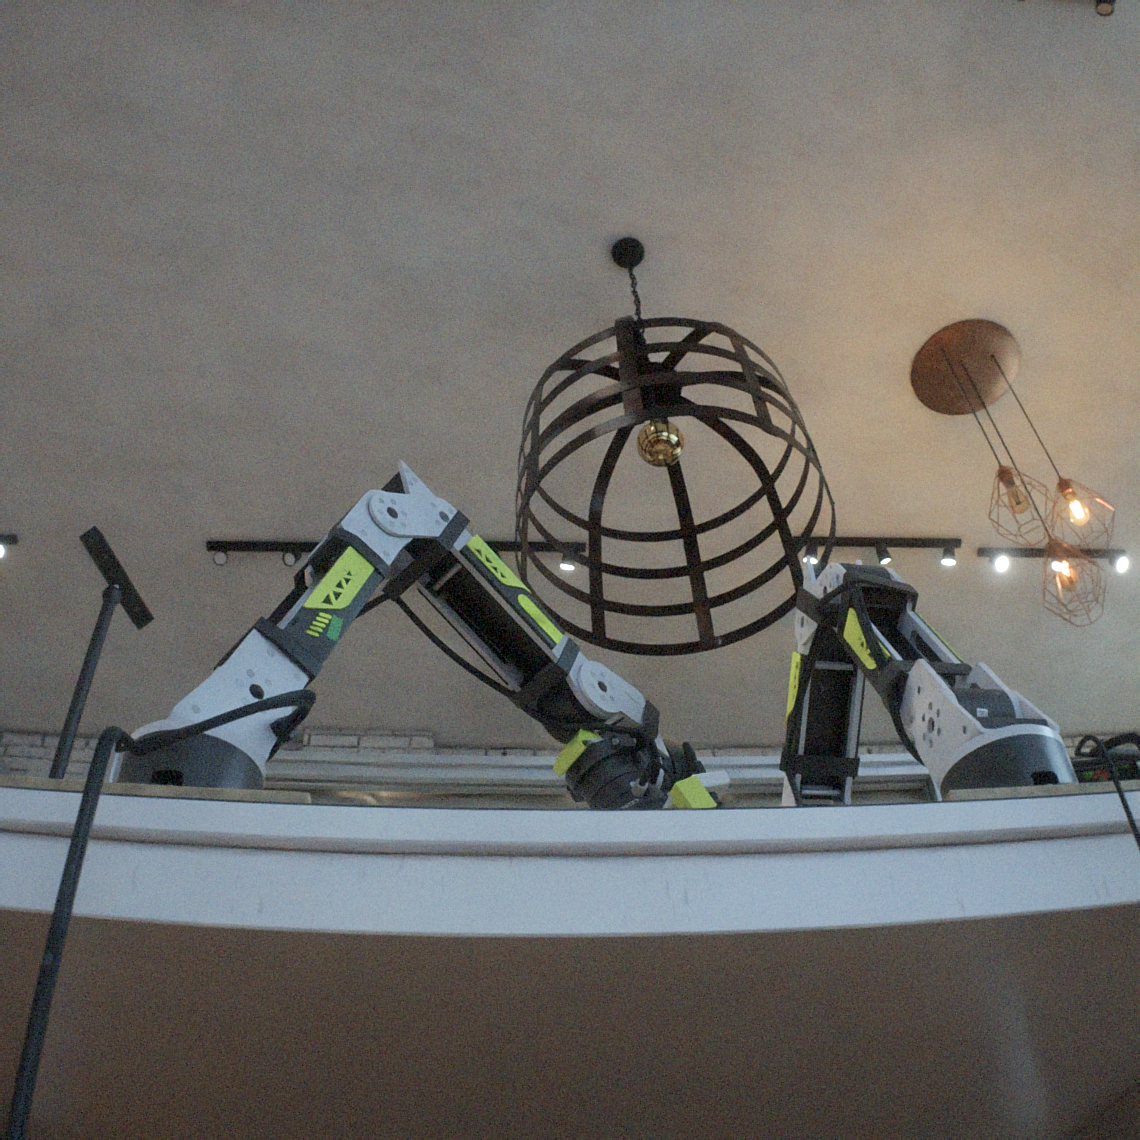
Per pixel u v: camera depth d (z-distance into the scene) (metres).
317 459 4.233
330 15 3.088
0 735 5.290
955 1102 0.914
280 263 3.656
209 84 3.206
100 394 3.970
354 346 3.898
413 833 0.562
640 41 3.194
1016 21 3.140
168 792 0.579
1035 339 3.971
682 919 0.546
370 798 1.585
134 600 1.489
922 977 0.707
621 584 4.753
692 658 5.095
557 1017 0.715
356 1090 0.808
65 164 3.341
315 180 3.458
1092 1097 0.961
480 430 4.175
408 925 0.533
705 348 2.611
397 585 1.005
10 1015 0.721
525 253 3.682
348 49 3.166
